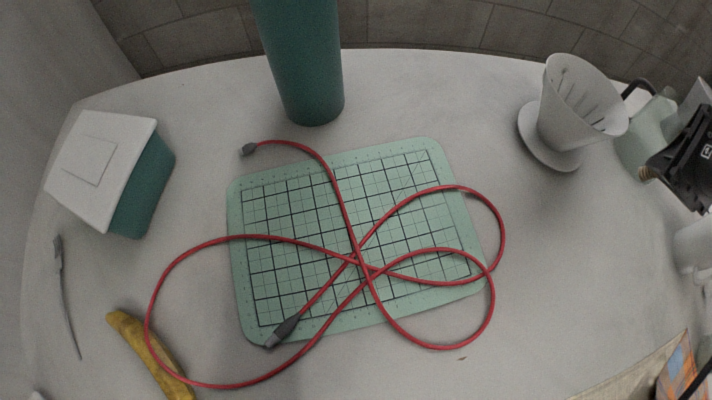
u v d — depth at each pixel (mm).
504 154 310
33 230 251
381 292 247
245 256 257
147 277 244
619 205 285
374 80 351
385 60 368
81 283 231
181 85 356
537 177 299
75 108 357
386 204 281
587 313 233
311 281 250
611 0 586
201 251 260
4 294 234
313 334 230
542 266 257
